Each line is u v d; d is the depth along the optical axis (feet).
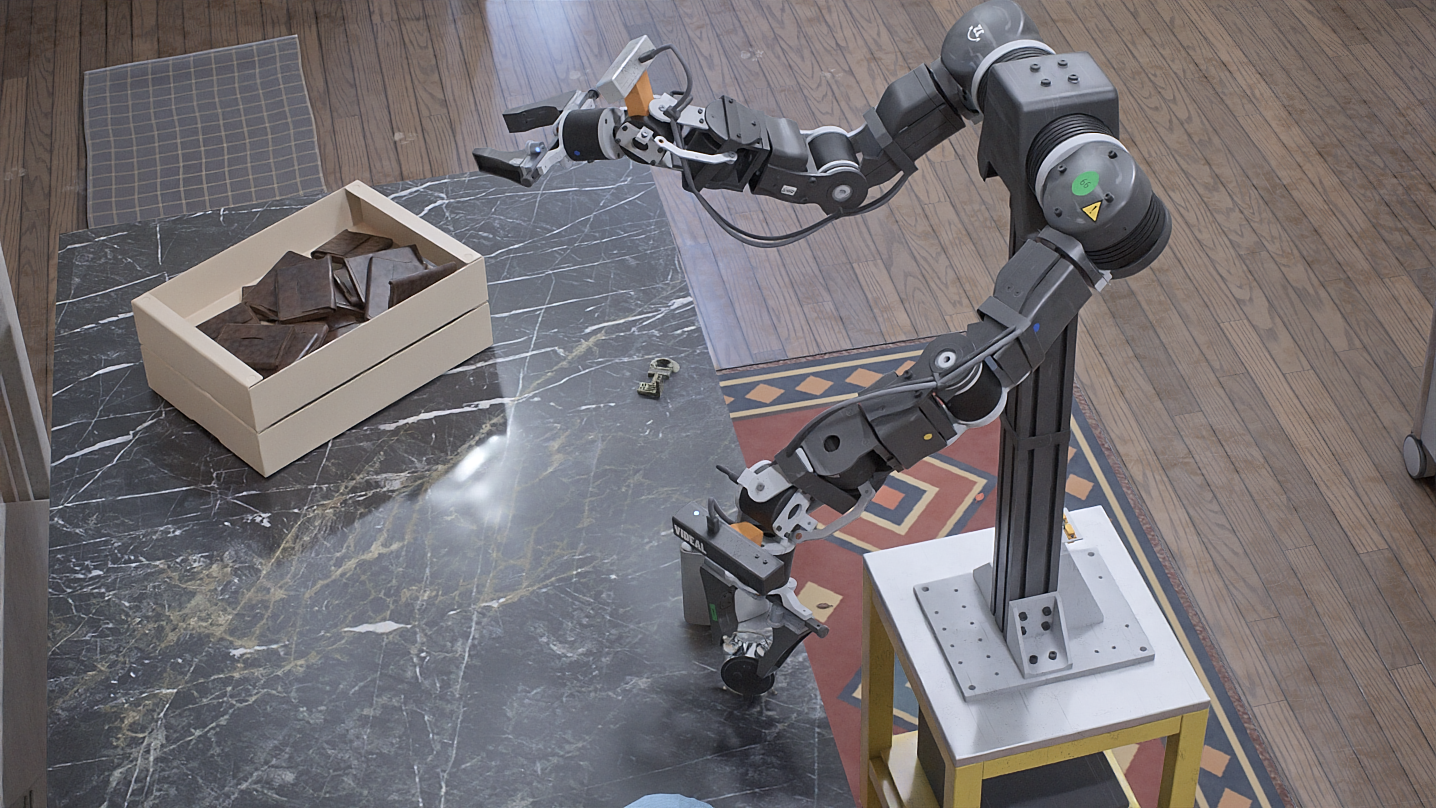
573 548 8.920
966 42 8.466
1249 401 13.142
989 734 9.154
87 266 10.451
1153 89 15.687
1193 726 9.313
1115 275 7.779
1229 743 11.148
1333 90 15.642
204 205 14.973
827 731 8.160
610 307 10.064
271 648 8.554
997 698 9.300
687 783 7.997
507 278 10.250
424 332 9.558
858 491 7.848
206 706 8.334
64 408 9.671
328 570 8.867
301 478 9.280
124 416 9.616
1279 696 11.394
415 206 10.702
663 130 8.413
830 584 12.112
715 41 16.314
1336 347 13.490
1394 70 15.834
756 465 7.839
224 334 9.410
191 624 8.661
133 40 16.700
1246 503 12.489
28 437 11.328
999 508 9.260
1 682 8.962
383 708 8.309
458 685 8.387
